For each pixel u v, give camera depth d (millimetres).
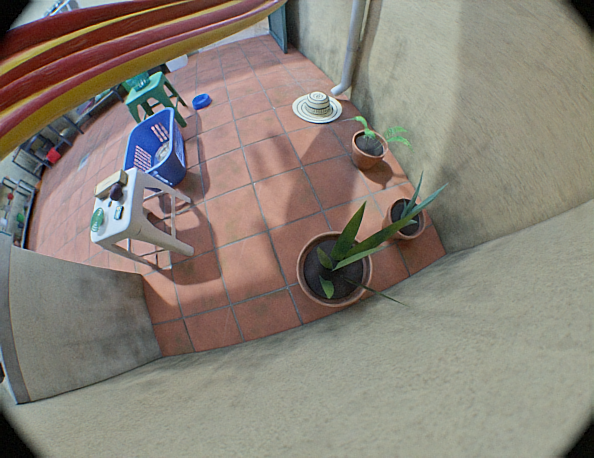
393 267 890
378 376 225
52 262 314
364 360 297
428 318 337
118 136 1276
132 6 107
